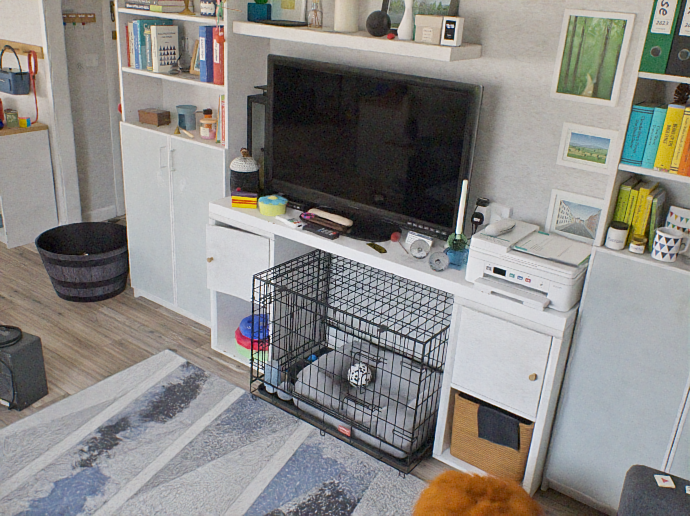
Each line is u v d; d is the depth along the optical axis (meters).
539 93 2.548
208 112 3.480
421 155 2.703
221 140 3.287
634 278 2.228
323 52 3.085
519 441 2.563
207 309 3.637
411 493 2.620
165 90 3.768
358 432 2.821
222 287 3.258
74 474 2.606
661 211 2.301
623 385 2.354
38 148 4.578
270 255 3.061
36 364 2.987
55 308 3.860
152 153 3.544
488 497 2.064
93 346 3.503
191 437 2.853
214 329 3.463
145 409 3.013
